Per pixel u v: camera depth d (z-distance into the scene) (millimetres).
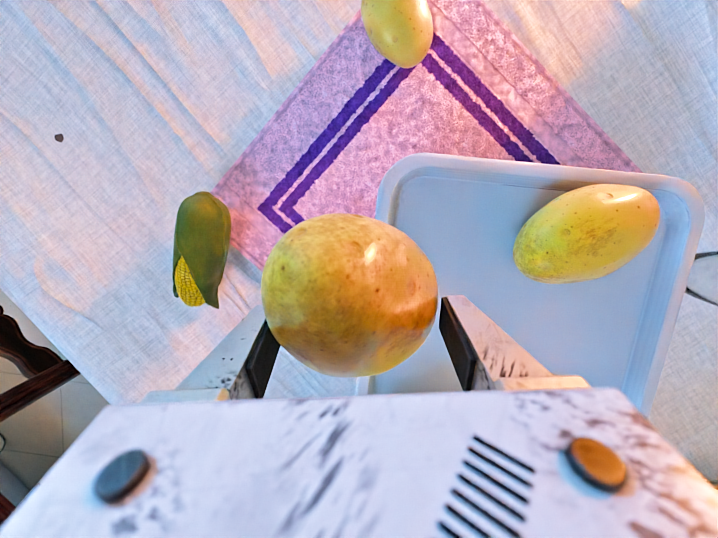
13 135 362
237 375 80
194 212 308
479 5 321
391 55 301
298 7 331
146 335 389
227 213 333
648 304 235
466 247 235
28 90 352
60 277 374
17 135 362
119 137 360
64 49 342
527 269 197
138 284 384
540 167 211
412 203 231
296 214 363
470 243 234
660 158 342
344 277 71
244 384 84
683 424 393
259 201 362
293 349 91
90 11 333
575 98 335
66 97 354
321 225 84
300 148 351
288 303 75
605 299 238
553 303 240
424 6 281
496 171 213
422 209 232
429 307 100
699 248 356
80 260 376
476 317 97
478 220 231
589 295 238
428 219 233
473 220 232
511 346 83
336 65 335
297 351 92
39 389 606
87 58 344
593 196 183
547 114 336
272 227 367
